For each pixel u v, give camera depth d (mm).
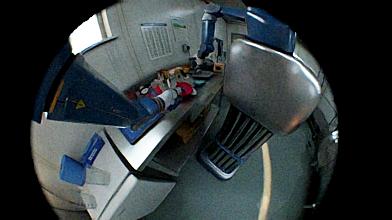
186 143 1084
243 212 608
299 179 464
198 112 598
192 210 762
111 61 325
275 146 1009
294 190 416
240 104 250
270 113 169
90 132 437
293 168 657
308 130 852
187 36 644
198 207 778
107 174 304
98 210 171
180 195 895
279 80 92
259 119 222
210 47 310
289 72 55
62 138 196
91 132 446
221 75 660
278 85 103
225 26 976
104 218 152
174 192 924
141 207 418
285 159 819
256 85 157
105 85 57
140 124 198
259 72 122
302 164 575
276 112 149
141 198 373
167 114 403
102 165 334
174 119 378
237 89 219
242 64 145
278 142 1030
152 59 592
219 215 666
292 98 85
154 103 226
